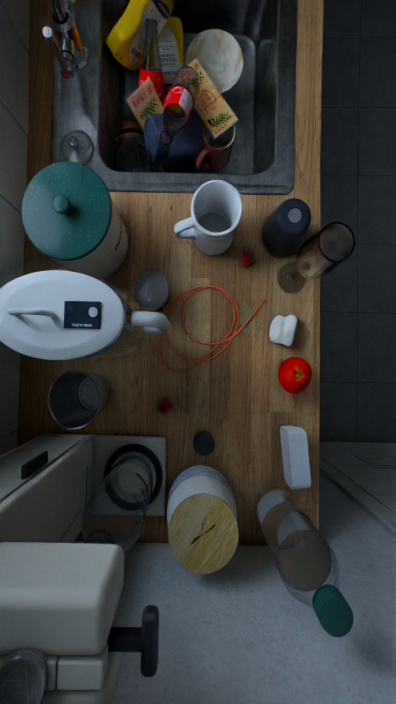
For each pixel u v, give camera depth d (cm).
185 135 74.9
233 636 45.5
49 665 25.0
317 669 41.3
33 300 43.9
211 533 52.4
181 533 52.5
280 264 69.2
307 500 67.6
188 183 69.5
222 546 52.4
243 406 68.3
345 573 59.5
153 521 67.6
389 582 57.7
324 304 160.2
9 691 24.1
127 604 50.8
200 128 75.8
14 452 54.5
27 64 69.5
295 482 61.6
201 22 85.4
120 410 68.3
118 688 38.4
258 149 83.6
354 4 164.7
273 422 68.1
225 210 64.9
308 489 67.7
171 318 68.9
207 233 57.3
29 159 70.0
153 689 38.3
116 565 29.5
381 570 60.8
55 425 68.3
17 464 48.0
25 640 25.0
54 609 25.1
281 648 43.9
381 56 163.9
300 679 40.0
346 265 160.7
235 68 84.6
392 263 160.7
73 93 70.2
